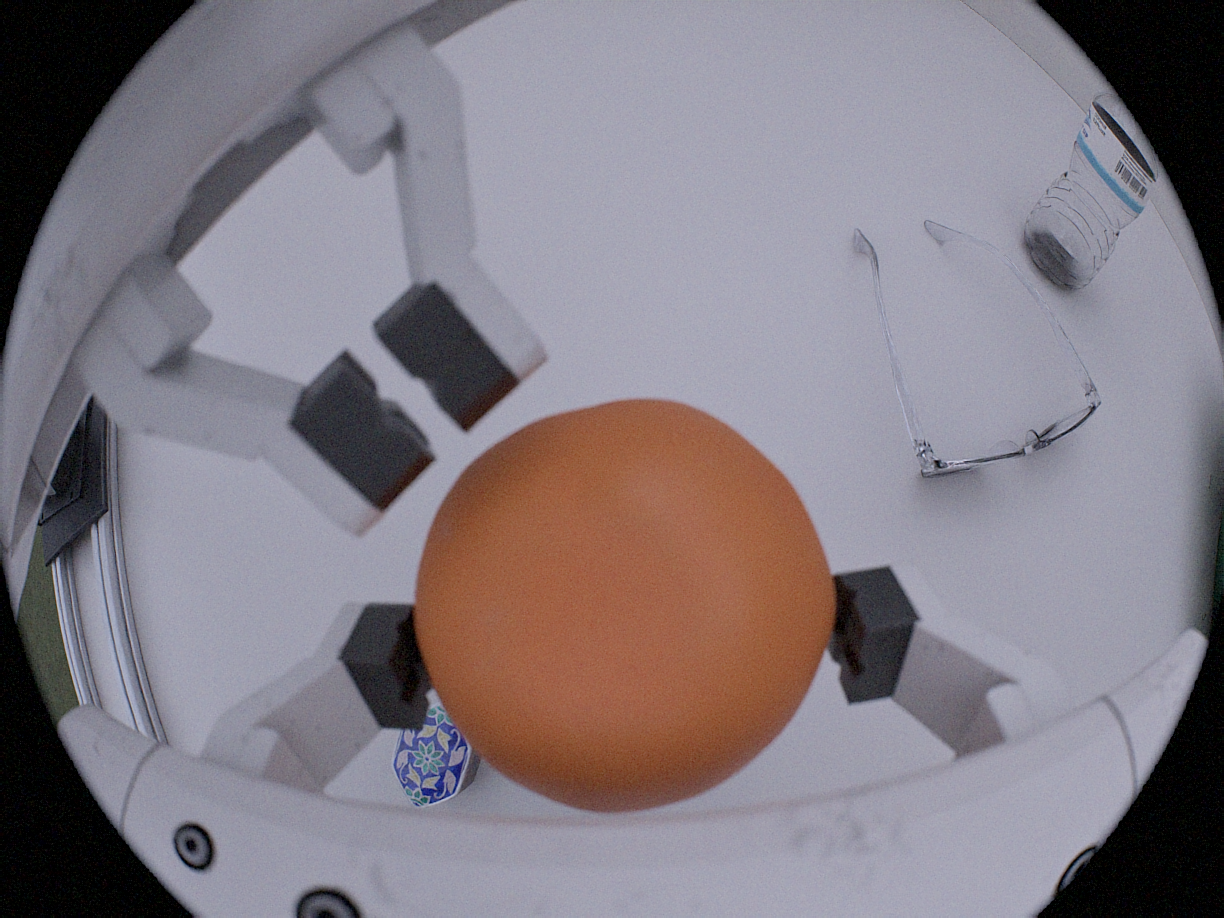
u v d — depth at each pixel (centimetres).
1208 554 20.4
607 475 7.6
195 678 22.8
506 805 20.9
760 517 7.5
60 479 22.3
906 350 26.1
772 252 28.1
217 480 26.0
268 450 5.7
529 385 26.5
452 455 25.7
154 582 24.4
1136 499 22.8
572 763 6.9
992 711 5.5
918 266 27.6
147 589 24.3
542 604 7.4
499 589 7.4
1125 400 24.6
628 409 8.5
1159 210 30.1
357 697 8.2
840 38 35.0
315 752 7.4
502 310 6.4
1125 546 22.1
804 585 7.5
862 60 34.0
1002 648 6.4
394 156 6.5
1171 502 22.3
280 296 29.3
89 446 24.6
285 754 6.2
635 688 7.0
